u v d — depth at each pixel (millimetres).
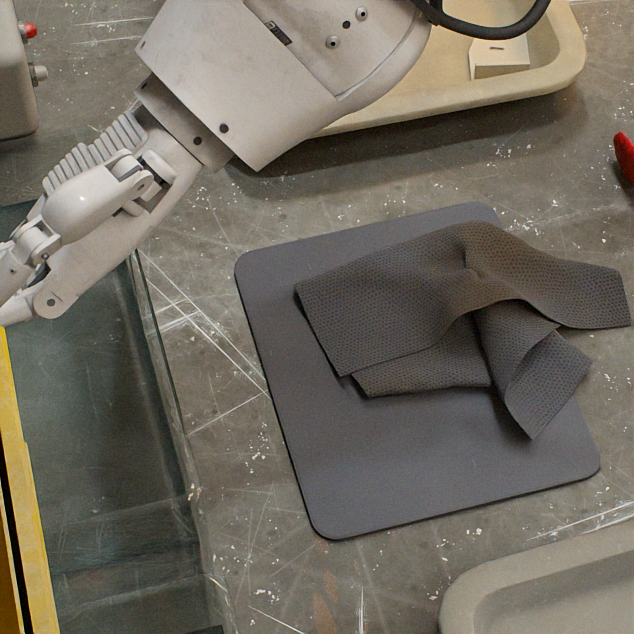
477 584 910
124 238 782
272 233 1088
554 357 1016
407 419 1002
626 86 1155
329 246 1077
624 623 924
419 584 944
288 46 782
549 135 1131
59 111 1153
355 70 787
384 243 1078
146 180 754
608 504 970
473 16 1191
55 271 781
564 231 1084
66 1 1213
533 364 1017
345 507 969
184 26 771
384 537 961
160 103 785
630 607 929
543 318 1028
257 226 1092
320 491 975
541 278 1051
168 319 1051
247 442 999
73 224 734
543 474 979
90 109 1153
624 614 927
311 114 793
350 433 997
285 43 781
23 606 404
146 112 808
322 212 1097
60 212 734
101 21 1201
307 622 932
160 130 786
